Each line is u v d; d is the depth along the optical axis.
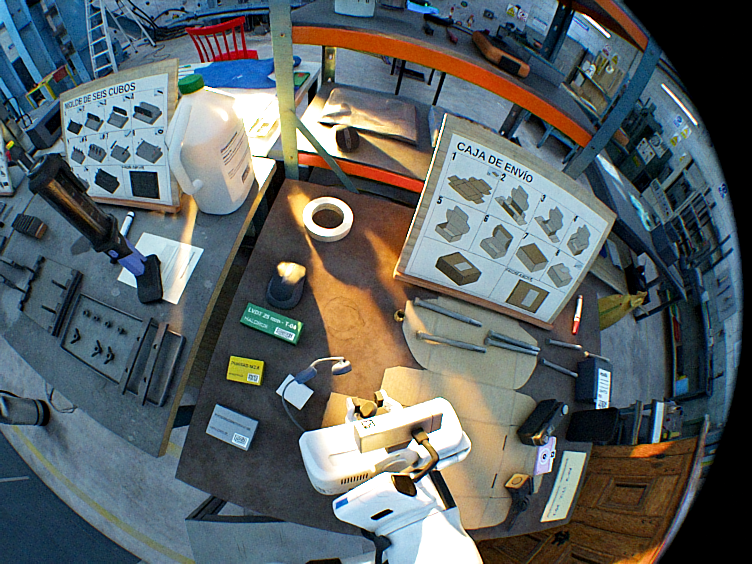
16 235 0.604
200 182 0.455
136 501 1.052
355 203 0.639
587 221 0.333
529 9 1.419
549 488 0.384
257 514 0.860
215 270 0.521
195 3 3.169
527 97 0.278
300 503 0.430
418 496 0.188
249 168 0.540
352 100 0.694
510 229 0.419
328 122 0.657
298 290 0.542
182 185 0.412
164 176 0.511
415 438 0.226
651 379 1.045
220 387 0.506
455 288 0.539
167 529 1.006
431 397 0.487
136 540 0.959
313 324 0.544
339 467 0.259
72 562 0.553
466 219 0.441
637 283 1.070
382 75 2.239
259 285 0.573
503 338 0.507
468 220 0.441
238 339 0.537
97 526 0.960
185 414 0.568
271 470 0.453
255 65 0.830
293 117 0.527
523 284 0.476
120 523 0.990
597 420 0.338
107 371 0.454
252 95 0.751
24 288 0.504
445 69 0.315
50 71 1.847
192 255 0.533
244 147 0.482
